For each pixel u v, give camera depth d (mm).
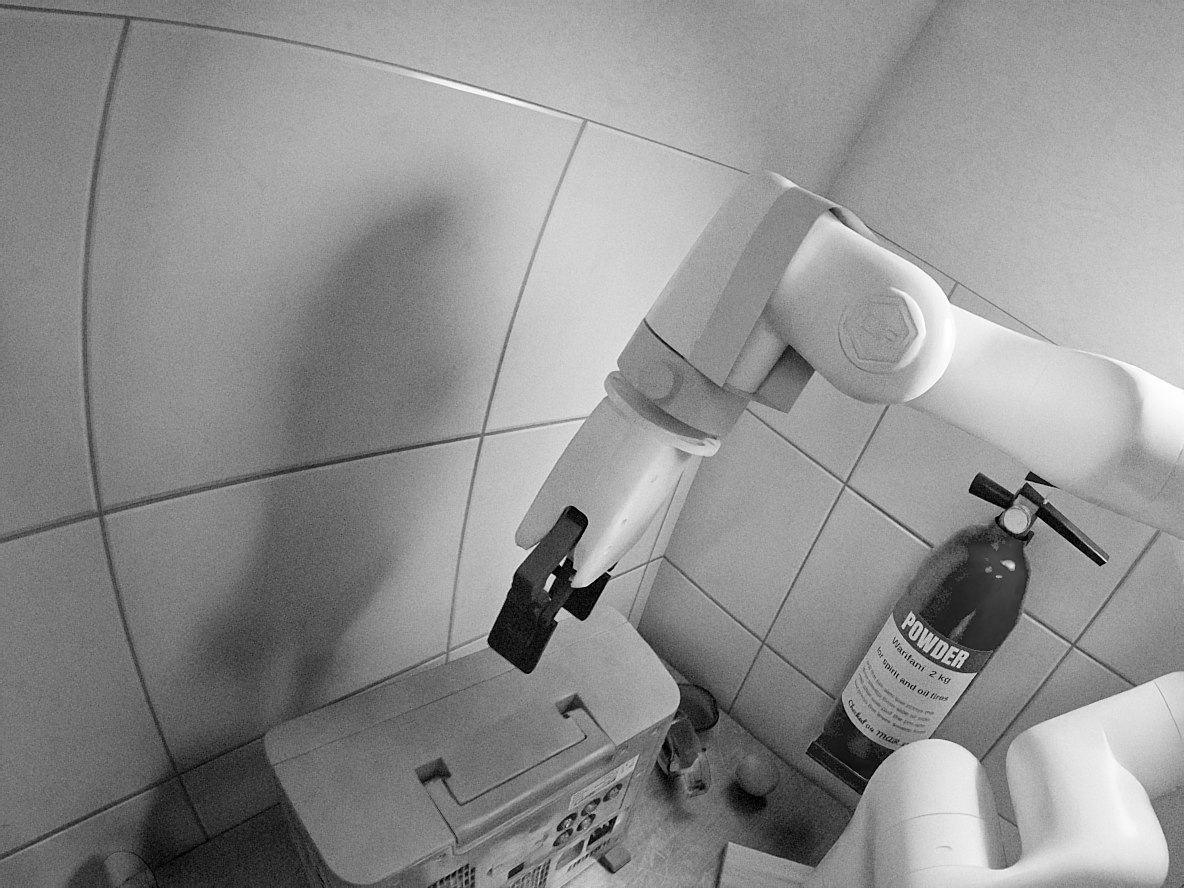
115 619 140
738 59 440
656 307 312
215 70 127
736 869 556
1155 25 562
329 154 210
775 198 304
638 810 563
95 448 120
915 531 693
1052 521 573
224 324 189
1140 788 404
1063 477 381
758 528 745
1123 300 608
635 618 807
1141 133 582
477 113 281
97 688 119
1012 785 432
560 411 486
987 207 628
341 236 240
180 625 195
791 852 625
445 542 423
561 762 361
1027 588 593
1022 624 676
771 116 515
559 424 493
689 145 453
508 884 349
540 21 281
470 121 280
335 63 187
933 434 673
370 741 269
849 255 308
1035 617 672
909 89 631
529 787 330
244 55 138
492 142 301
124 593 147
